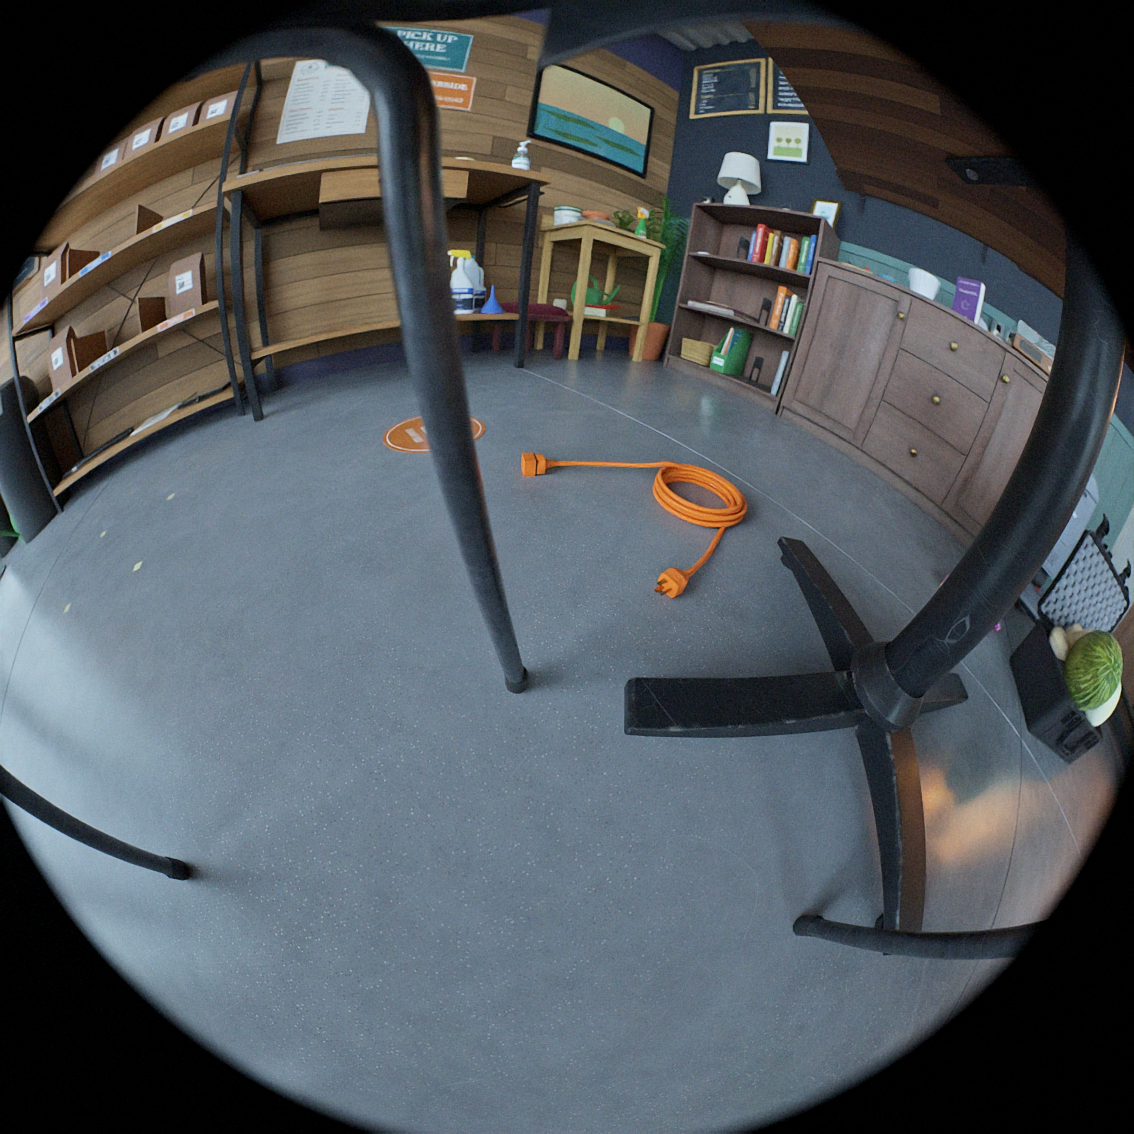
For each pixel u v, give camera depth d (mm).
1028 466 88
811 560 473
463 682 330
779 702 275
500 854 210
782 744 293
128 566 328
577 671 355
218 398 813
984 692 299
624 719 295
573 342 1614
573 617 410
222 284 564
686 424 1031
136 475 583
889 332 788
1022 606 505
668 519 591
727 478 759
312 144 472
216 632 304
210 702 237
